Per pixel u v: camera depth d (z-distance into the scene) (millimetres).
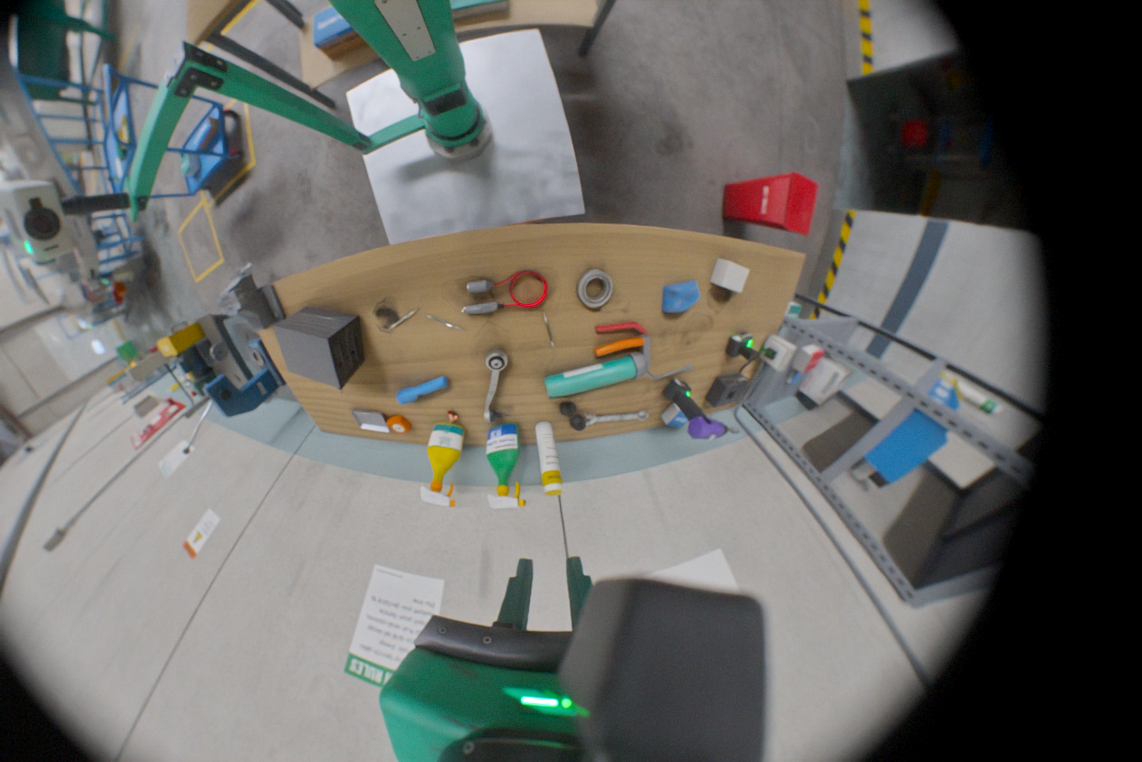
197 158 641
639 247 363
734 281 316
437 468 535
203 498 430
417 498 587
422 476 661
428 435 728
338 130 262
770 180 428
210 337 803
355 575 353
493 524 496
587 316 457
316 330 412
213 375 991
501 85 336
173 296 1597
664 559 290
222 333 808
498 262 418
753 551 184
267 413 983
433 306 478
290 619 203
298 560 355
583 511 480
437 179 486
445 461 555
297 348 417
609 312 446
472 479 639
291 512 493
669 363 497
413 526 501
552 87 324
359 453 755
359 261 433
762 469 338
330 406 718
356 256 428
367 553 416
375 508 550
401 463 713
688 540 301
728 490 354
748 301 363
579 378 485
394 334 524
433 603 307
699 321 422
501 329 493
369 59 494
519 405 611
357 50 455
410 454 748
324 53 412
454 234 396
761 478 319
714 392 506
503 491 468
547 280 426
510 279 433
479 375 565
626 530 394
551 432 605
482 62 300
